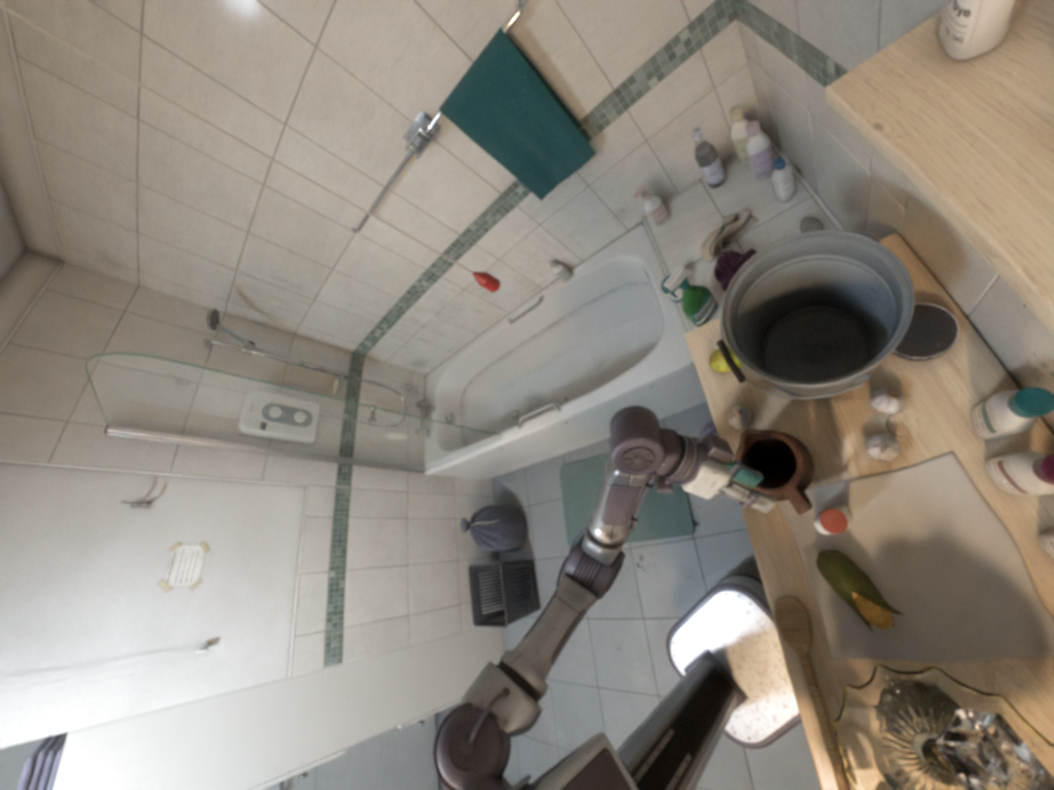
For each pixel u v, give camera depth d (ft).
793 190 3.140
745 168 3.642
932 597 1.512
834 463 1.962
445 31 2.470
